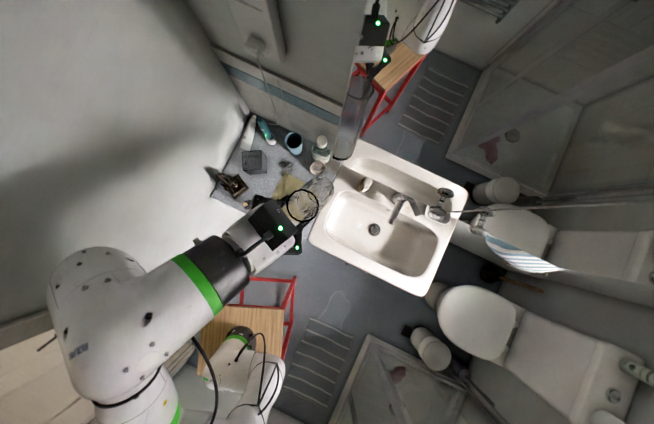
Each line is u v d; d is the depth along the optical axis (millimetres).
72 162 404
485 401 1452
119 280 274
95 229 505
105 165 463
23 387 994
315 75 507
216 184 933
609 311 1101
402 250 1031
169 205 709
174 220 769
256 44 423
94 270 286
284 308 1087
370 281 1725
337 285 1723
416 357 1690
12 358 1083
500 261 1544
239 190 890
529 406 1233
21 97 311
